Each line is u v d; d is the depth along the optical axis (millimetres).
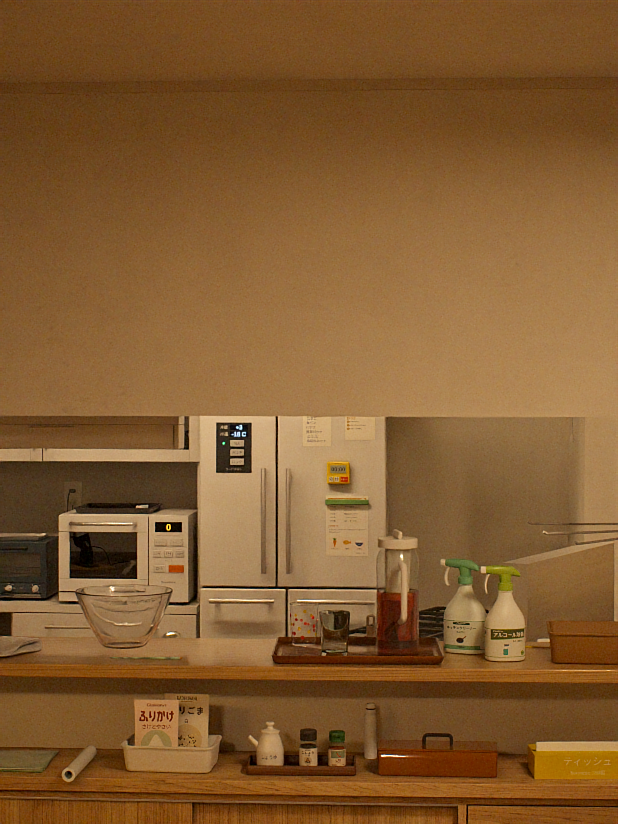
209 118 3721
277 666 3472
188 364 3727
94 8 3015
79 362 3742
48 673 3498
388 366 3701
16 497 6317
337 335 3707
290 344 3713
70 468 6304
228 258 3720
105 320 3738
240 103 3717
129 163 3732
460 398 3692
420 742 3539
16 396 3751
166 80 3709
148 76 3662
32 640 3670
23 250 3748
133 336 3734
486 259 3686
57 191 3742
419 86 3681
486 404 3688
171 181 3727
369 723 3638
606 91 3668
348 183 3703
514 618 3533
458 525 6236
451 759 3464
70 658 3570
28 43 3315
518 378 3684
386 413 3702
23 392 3750
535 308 3681
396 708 3705
